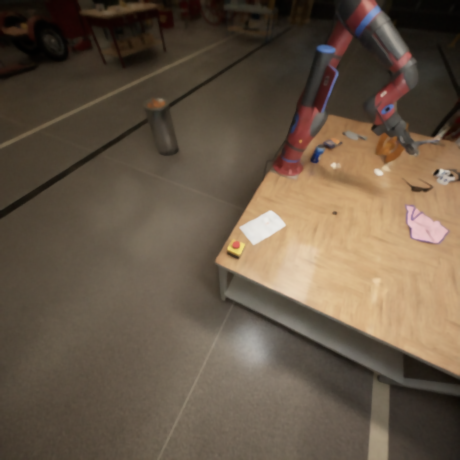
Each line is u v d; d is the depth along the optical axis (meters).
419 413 1.206
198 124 3.181
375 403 1.230
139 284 1.645
